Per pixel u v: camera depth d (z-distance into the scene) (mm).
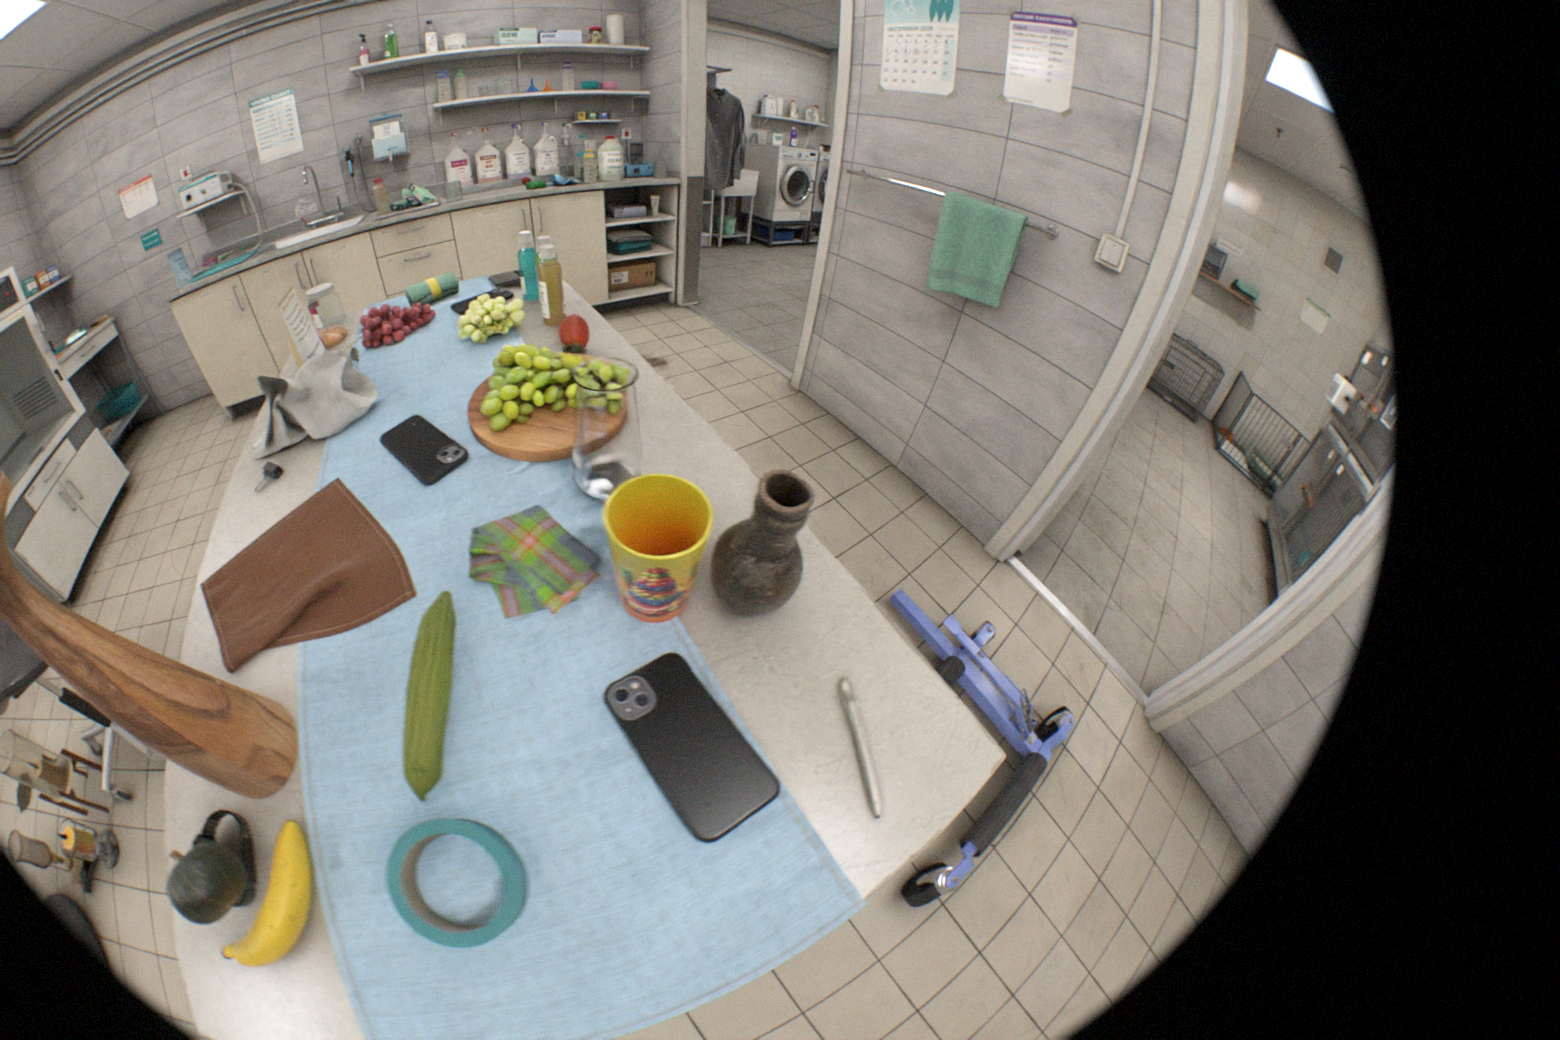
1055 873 306
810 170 3917
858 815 198
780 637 332
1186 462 1336
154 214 1426
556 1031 78
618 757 255
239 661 267
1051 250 776
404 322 856
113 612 838
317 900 125
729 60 3424
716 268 3642
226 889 82
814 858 177
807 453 1673
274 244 1911
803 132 4259
